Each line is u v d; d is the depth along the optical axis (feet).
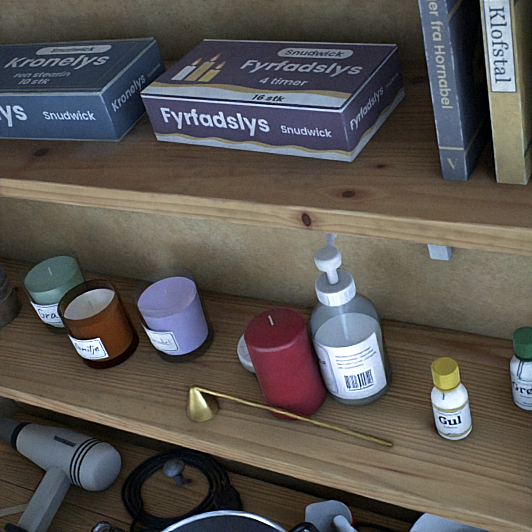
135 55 2.298
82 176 2.166
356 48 2.038
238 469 4.126
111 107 2.222
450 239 1.684
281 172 1.949
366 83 1.906
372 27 2.218
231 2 2.372
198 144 2.142
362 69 1.943
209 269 3.204
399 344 2.814
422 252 2.649
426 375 2.680
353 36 2.262
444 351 2.741
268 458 2.579
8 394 3.155
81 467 4.014
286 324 2.537
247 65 2.110
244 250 3.038
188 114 2.090
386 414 2.597
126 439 4.478
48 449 4.142
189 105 2.067
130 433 4.410
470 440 2.448
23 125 2.379
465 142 1.707
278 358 2.501
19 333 3.367
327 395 2.716
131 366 3.053
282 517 3.773
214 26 2.453
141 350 3.108
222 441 2.673
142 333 3.182
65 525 4.033
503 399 2.534
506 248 1.633
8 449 4.523
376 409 2.622
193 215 1.999
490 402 2.537
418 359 2.741
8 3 2.780
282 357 2.500
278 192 1.887
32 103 2.305
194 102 2.051
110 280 3.497
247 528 3.069
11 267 3.757
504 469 2.346
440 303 2.758
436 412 2.415
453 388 2.351
